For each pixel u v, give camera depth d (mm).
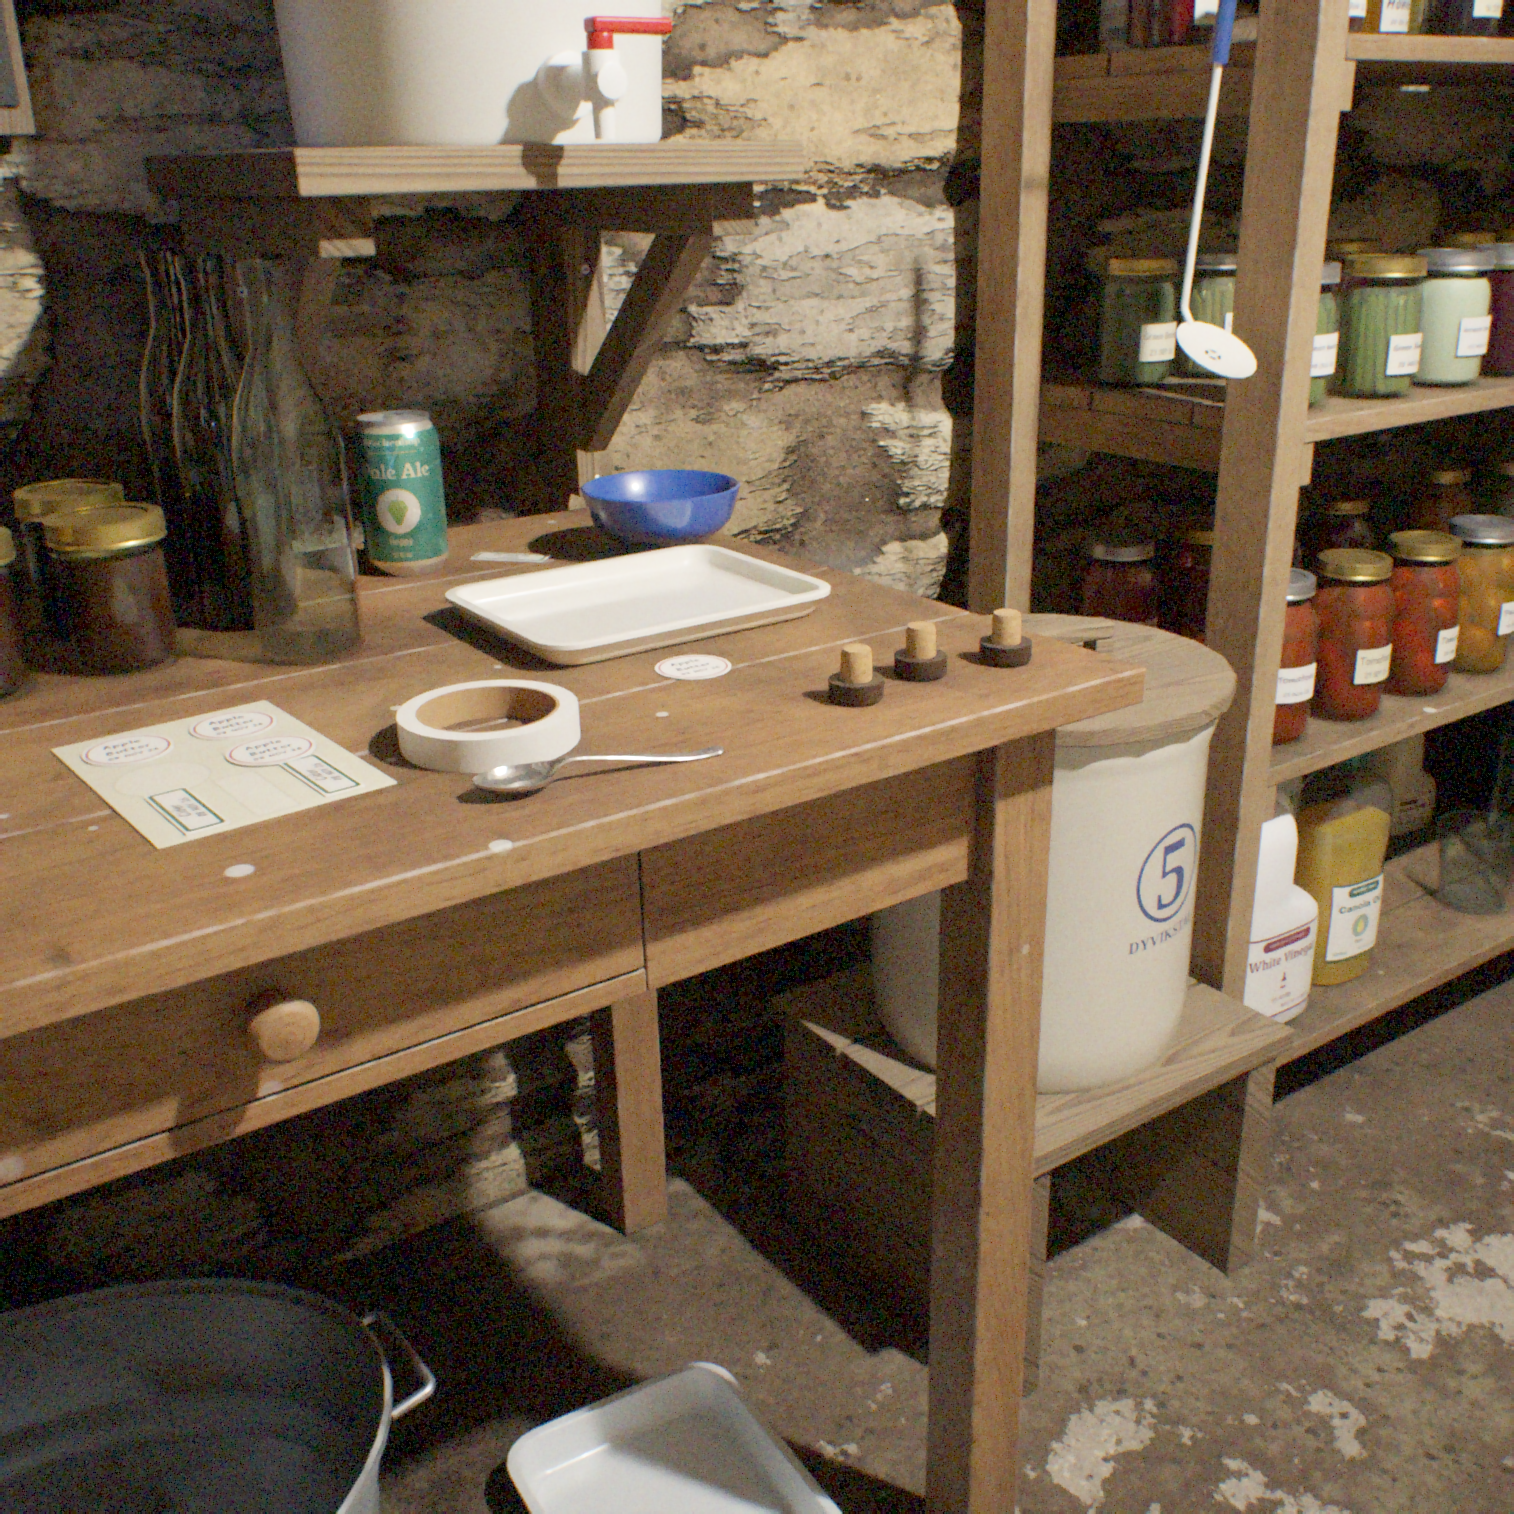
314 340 1099
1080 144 1740
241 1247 1523
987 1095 1051
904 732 864
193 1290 1210
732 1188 1696
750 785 807
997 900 999
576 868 760
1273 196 1321
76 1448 1216
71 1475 1220
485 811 772
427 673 983
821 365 1616
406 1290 1554
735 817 808
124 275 1224
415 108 1003
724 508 1230
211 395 1253
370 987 769
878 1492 1307
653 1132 1602
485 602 1111
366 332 1325
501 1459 1349
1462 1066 1889
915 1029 1414
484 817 765
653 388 1526
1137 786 1277
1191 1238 1579
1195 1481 1311
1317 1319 1488
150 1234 1457
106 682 980
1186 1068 1416
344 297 1306
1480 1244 1584
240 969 726
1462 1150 1732
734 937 900
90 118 1163
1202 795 1360
